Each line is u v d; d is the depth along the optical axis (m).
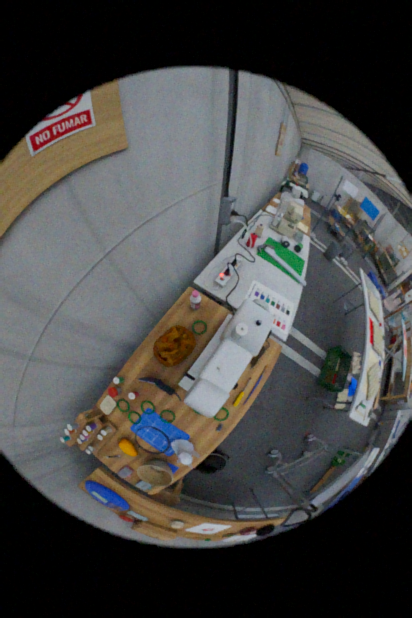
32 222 0.115
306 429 0.860
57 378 0.360
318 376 1.125
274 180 1.417
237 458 0.823
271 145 0.597
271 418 1.002
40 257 0.180
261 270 0.797
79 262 0.299
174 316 0.685
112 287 0.475
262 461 0.761
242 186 0.804
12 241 0.087
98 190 0.212
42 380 0.278
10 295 0.126
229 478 0.687
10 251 0.092
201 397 0.298
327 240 2.195
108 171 0.191
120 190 0.263
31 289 0.188
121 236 0.378
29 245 0.137
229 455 0.851
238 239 0.900
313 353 1.248
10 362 0.134
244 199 1.003
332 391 0.958
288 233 0.912
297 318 1.434
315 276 1.702
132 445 0.395
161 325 0.667
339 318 1.406
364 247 1.950
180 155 0.300
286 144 0.788
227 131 0.238
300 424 0.910
